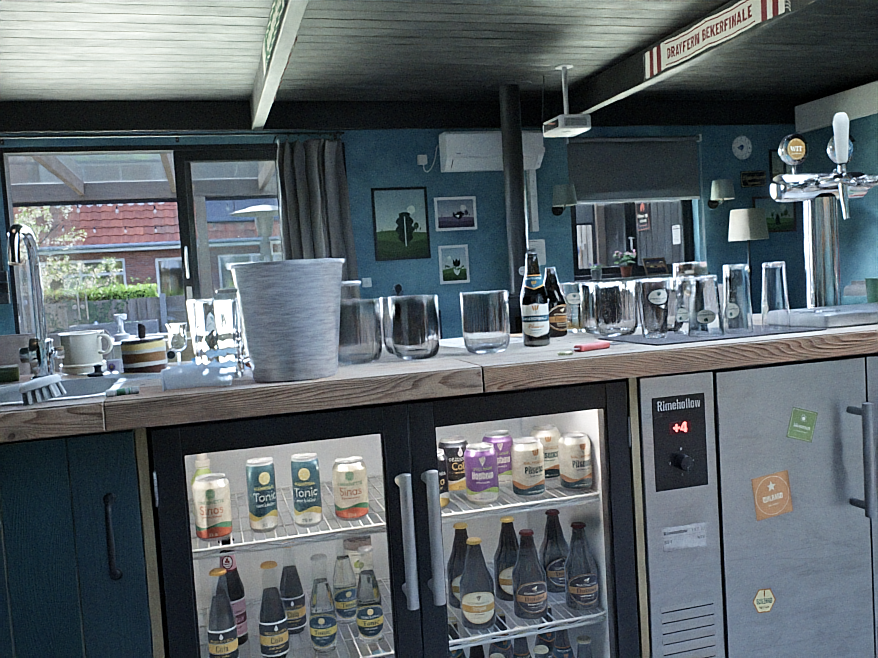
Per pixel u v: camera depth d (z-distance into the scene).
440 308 6.580
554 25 4.680
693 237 7.266
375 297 6.434
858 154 6.810
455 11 4.326
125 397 1.370
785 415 1.728
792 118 7.340
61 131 5.736
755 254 7.351
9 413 1.300
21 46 4.462
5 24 4.096
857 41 5.459
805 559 1.756
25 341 2.471
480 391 1.511
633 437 1.639
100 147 5.853
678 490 1.673
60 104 5.727
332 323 1.477
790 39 5.302
